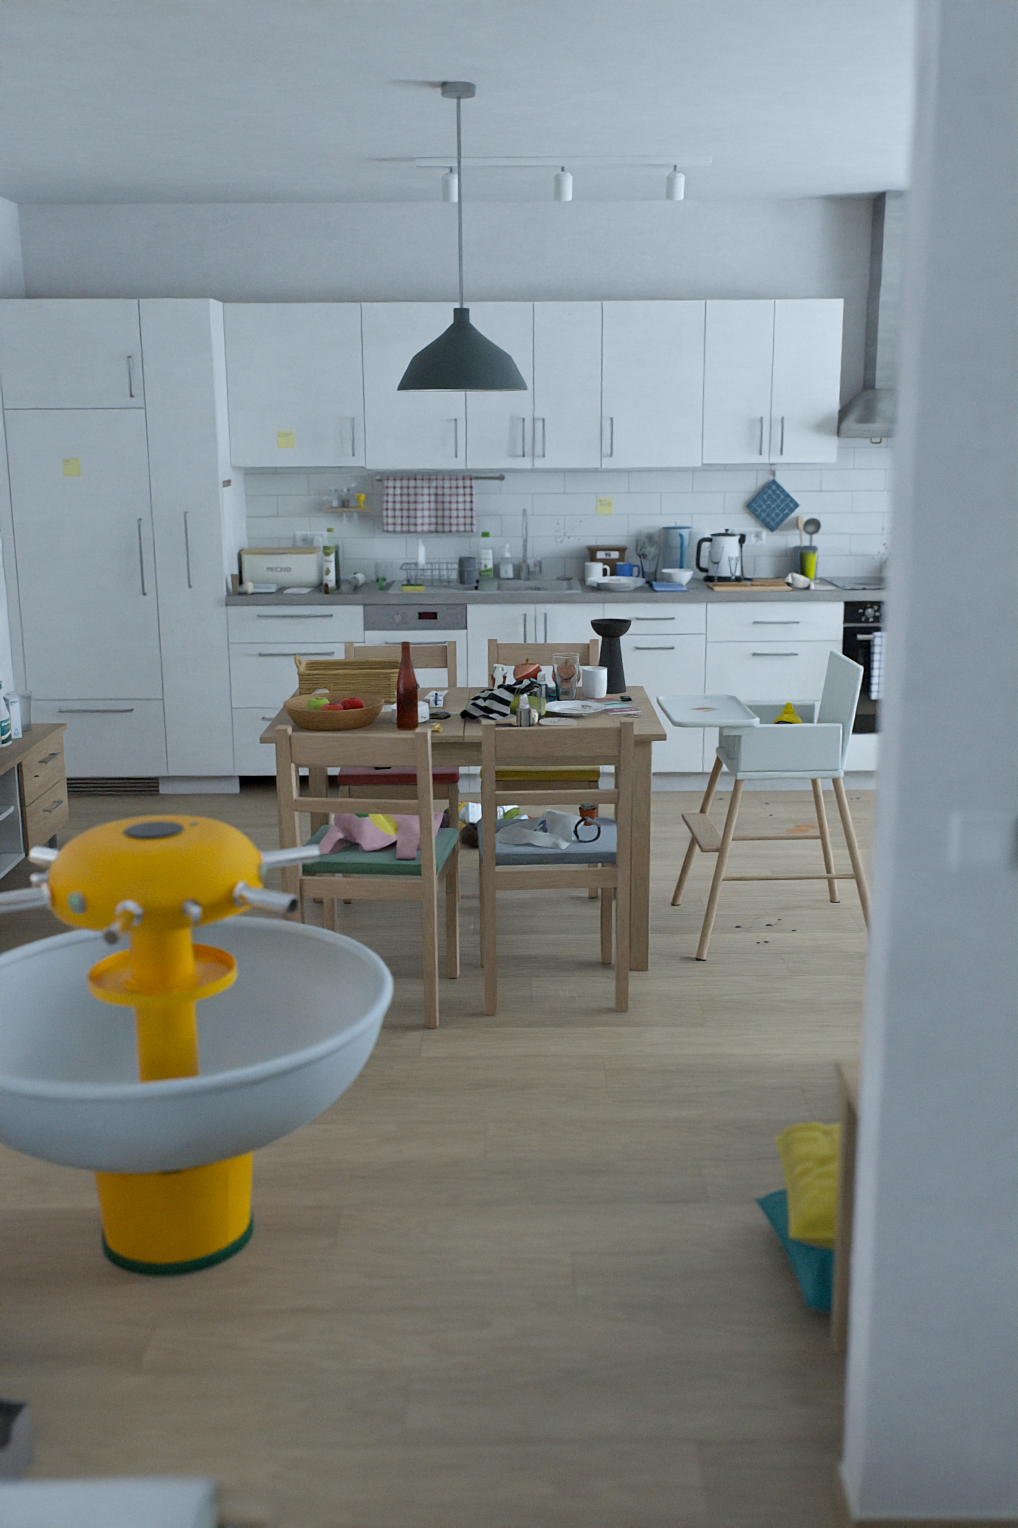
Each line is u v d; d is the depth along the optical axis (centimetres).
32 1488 167.7
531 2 347.2
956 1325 214.5
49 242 670.0
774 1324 277.8
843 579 686.7
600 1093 372.5
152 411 628.2
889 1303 213.7
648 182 614.4
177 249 670.7
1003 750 195.4
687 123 491.5
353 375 651.2
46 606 646.8
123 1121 256.7
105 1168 267.3
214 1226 296.7
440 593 648.4
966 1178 209.3
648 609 647.5
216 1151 267.7
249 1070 260.3
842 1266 264.8
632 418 655.5
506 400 653.6
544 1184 328.6
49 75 418.5
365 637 650.1
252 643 650.9
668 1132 352.0
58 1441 247.8
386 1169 335.7
